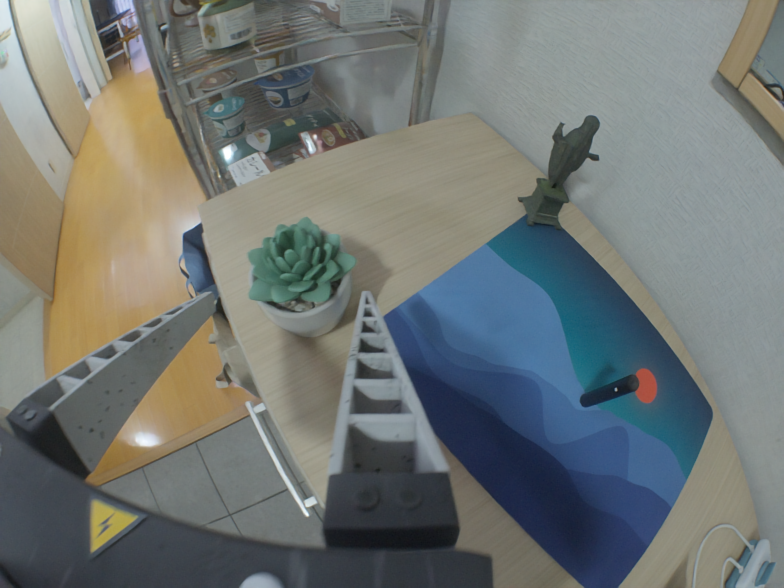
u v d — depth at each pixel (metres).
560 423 0.209
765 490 0.142
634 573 0.144
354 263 0.192
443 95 0.435
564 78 0.260
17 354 0.911
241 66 0.770
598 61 0.216
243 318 0.231
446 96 0.431
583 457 0.196
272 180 0.300
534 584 0.150
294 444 0.192
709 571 0.121
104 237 1.333
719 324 0.212
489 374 0.224
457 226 0.289
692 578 0.124
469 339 0.236
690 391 0.224
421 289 0.252
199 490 0.876
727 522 0.149
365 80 0.597
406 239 0.277
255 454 0.977
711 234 0.196
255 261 0.186
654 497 0.176
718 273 0.200
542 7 0.224
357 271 0.258
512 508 0.179
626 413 0.214
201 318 0.149
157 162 1.629
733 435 0.205
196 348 1.131
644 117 0.209
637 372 0.232
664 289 0.268
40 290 1.000
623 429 0.207
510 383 0.222
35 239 1.012
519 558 0.162
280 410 0.202
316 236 0.185
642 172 0.240
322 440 0.196
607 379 0.227
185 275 1.153
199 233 1.194
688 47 0.130
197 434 0.972
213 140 0.927
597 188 0.298
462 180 0.320
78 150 1.708
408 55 0.446
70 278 1.189
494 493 0.184
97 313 1.129
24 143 0.904
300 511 0.901
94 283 1.198
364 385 0.083
